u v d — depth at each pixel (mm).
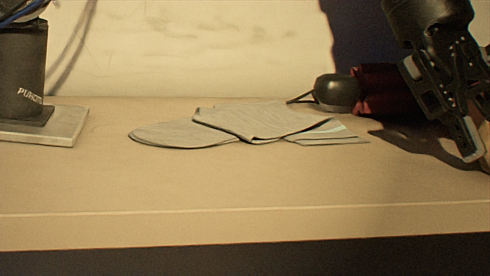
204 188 953
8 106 1088
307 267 1411
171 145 1073
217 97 1321
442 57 1067
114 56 1284
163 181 965
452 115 1047
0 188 912
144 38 1290
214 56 1319
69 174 965
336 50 1365
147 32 1290
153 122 1175
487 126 1052
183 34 1303
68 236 868
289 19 1338
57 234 865
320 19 1350
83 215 869
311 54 1356
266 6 1327
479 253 1487
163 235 891
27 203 879
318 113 1276
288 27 1340
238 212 907
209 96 1327
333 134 1160
